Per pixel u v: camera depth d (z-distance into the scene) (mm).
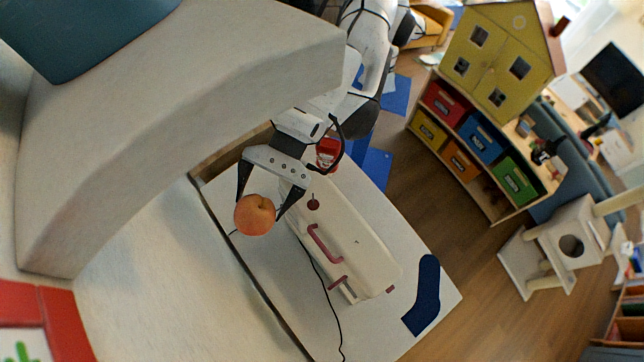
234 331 321
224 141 106
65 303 71
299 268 730
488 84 875
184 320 210
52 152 69
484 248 1527
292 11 85
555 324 1431
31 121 76
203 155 105
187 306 235
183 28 84
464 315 1443
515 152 1201
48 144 70
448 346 1408
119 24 70
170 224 335
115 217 93
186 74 74
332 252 486
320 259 657
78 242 83
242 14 85
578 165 859
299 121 253
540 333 1419
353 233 461
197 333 219
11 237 60
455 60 921
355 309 712
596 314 1445
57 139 71
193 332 212
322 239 489
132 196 92
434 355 1398
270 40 78
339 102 307
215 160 788
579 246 1059
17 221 62
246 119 103
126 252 174
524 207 1171
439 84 1228
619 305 1242
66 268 86
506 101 858
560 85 1693
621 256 699
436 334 1422
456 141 1481
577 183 926
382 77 351
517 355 1392
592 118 1588
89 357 70
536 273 1468
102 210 83
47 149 70
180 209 445
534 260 1485
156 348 145
